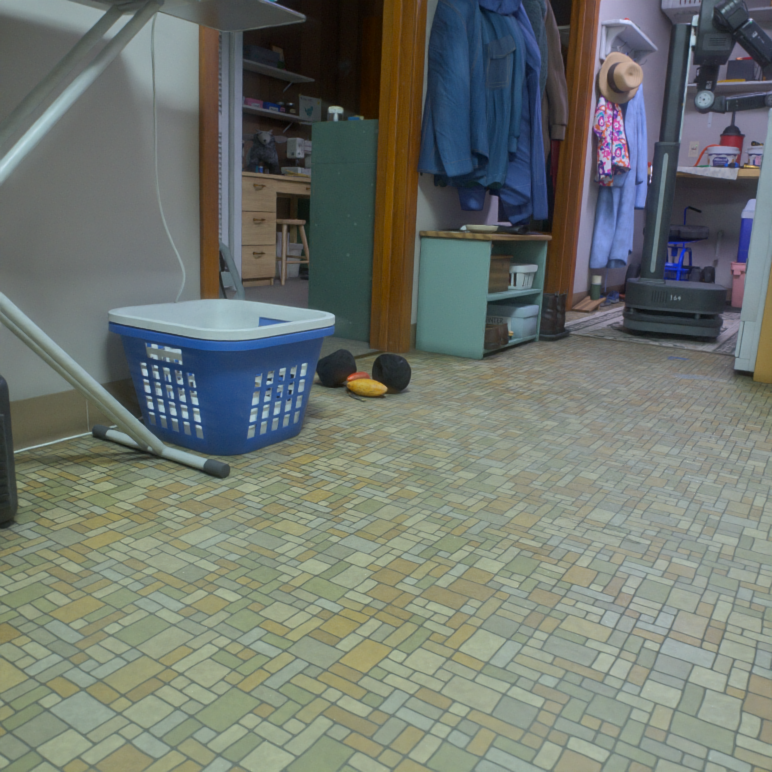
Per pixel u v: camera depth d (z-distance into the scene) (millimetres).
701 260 5418
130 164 1545
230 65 4174
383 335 2642
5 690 713
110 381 1595
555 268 4162
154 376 1470
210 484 1293
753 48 2875
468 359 2581
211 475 1337
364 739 674
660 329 3221
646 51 4429
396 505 1238
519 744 676
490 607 921
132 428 1335
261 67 4994
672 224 5156
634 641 856
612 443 1651
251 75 5145
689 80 5244
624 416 1894
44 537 1053
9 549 1010
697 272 4738
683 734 696
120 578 948
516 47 2418
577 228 4081
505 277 2788
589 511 1248
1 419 1024
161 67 1569
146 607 882
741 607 943
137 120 1541
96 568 971
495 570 1021
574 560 1062
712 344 3176
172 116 1617
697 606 942
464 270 2552
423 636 850
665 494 1344
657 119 5295
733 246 5278
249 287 4694
